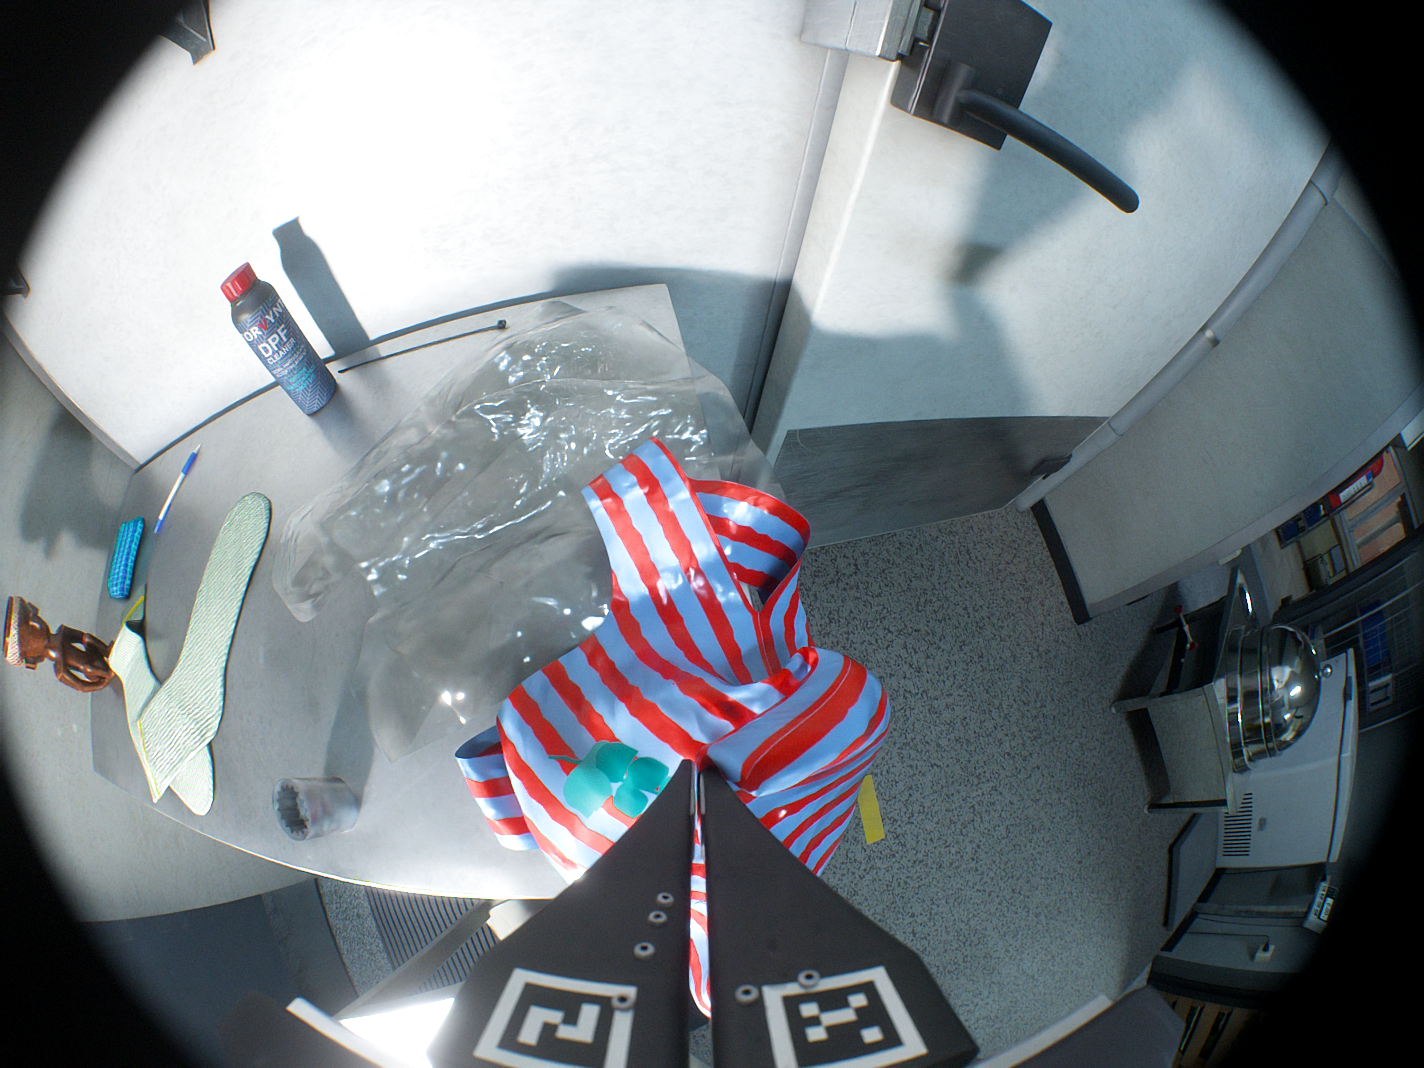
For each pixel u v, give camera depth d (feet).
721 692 0.588
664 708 0.596
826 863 0.677
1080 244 0.934
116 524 0.655
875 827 2.674
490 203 0.886
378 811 0.583
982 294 1.213
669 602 0.820
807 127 0.844
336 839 0.528
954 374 1.667
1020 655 3.335
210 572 0.696
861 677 0.589
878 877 2.487
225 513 0.796
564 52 0.531
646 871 0.221
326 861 0.495
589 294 1.226
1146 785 2.663
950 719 3.067
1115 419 2.521
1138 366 1.713
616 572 0.809
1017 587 3.635
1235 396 1.348
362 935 1.718
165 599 0.629
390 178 0.673
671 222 1.117
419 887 0.528
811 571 3.541
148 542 0.683
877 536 3.732
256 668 0.644
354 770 0.609
